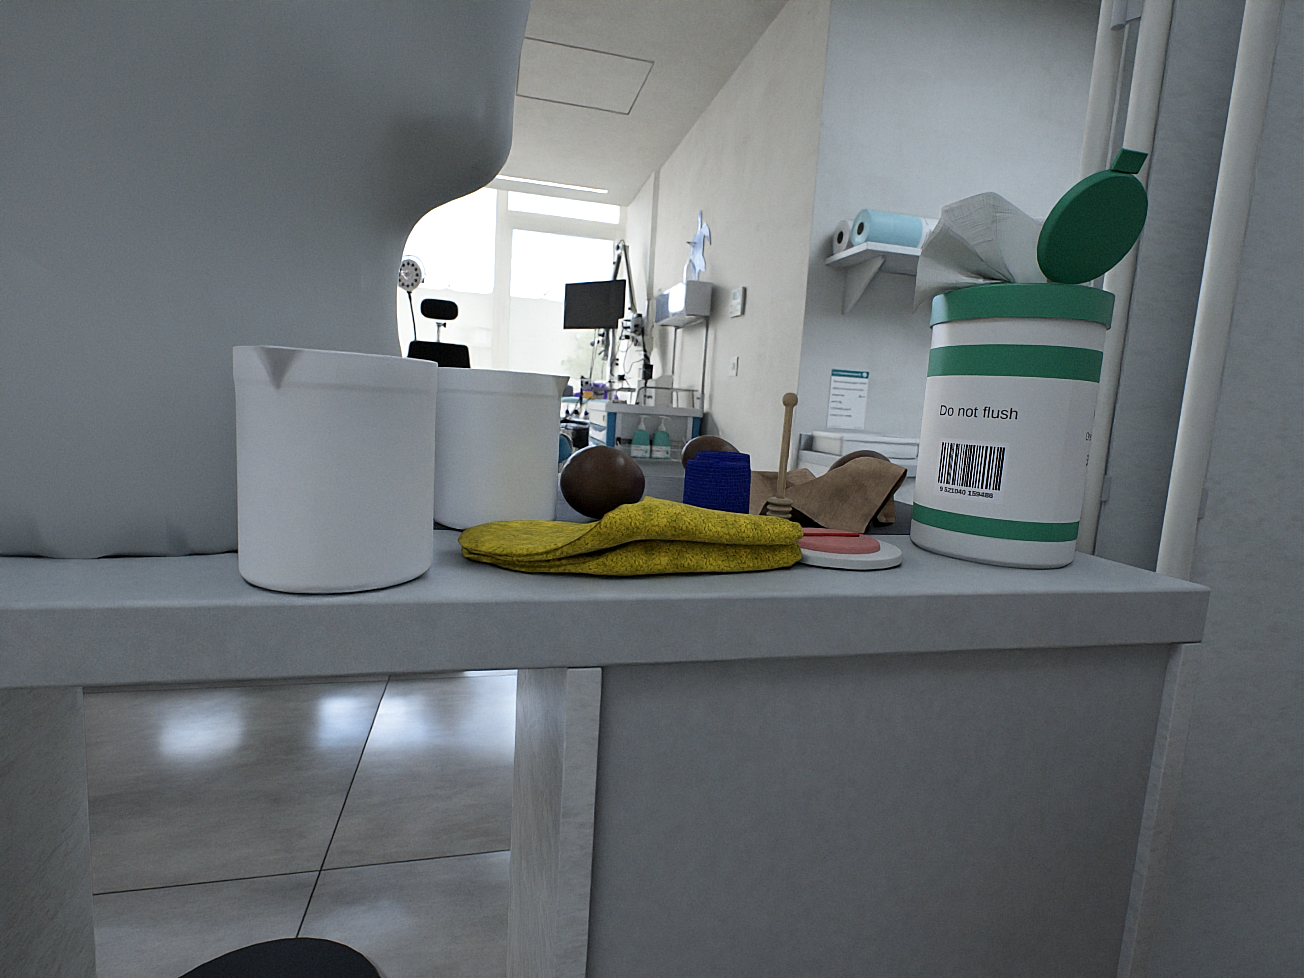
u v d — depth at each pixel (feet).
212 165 1.103
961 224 1.545
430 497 1.118
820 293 7.564
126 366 1.083
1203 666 1.859
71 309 1.057
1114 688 1.416
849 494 1.817
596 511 1.677
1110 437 2.242
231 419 1.155
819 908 1.304
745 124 9.517
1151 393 2.046
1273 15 1.586
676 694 1.166
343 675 1.000
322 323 1.253
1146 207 1.366
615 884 1.187
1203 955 2.024
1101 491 2.044
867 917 1.336
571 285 15.556
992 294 1.441
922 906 1.368
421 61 1.266
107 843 4.580
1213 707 1.890
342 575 0.991
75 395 1.063
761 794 1.237
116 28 1.010
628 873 1.191
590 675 1.095
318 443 0.956
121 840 4.617
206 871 4.378
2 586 0.947
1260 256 1.711
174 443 1.118
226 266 1.139
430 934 3.983
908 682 1.284
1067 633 1.330
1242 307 1.719
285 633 0.971
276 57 1.113
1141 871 1.487
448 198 1.452
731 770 1.214
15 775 2.023
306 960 2.217
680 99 11.046
